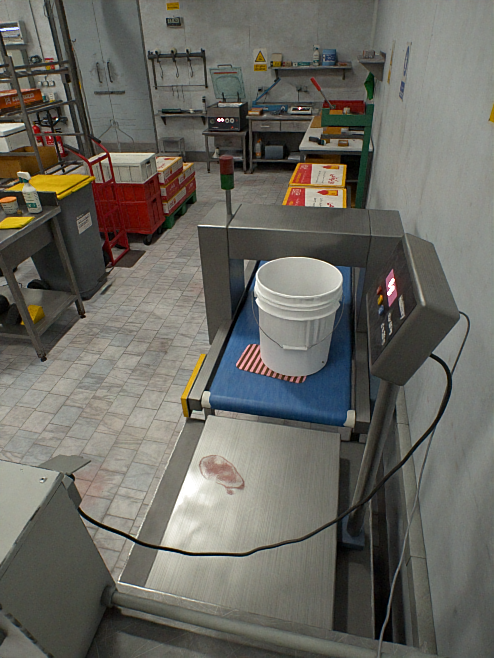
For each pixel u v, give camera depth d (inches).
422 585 40.27
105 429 91.65
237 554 33.85
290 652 23.56
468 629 30.00
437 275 24.21
